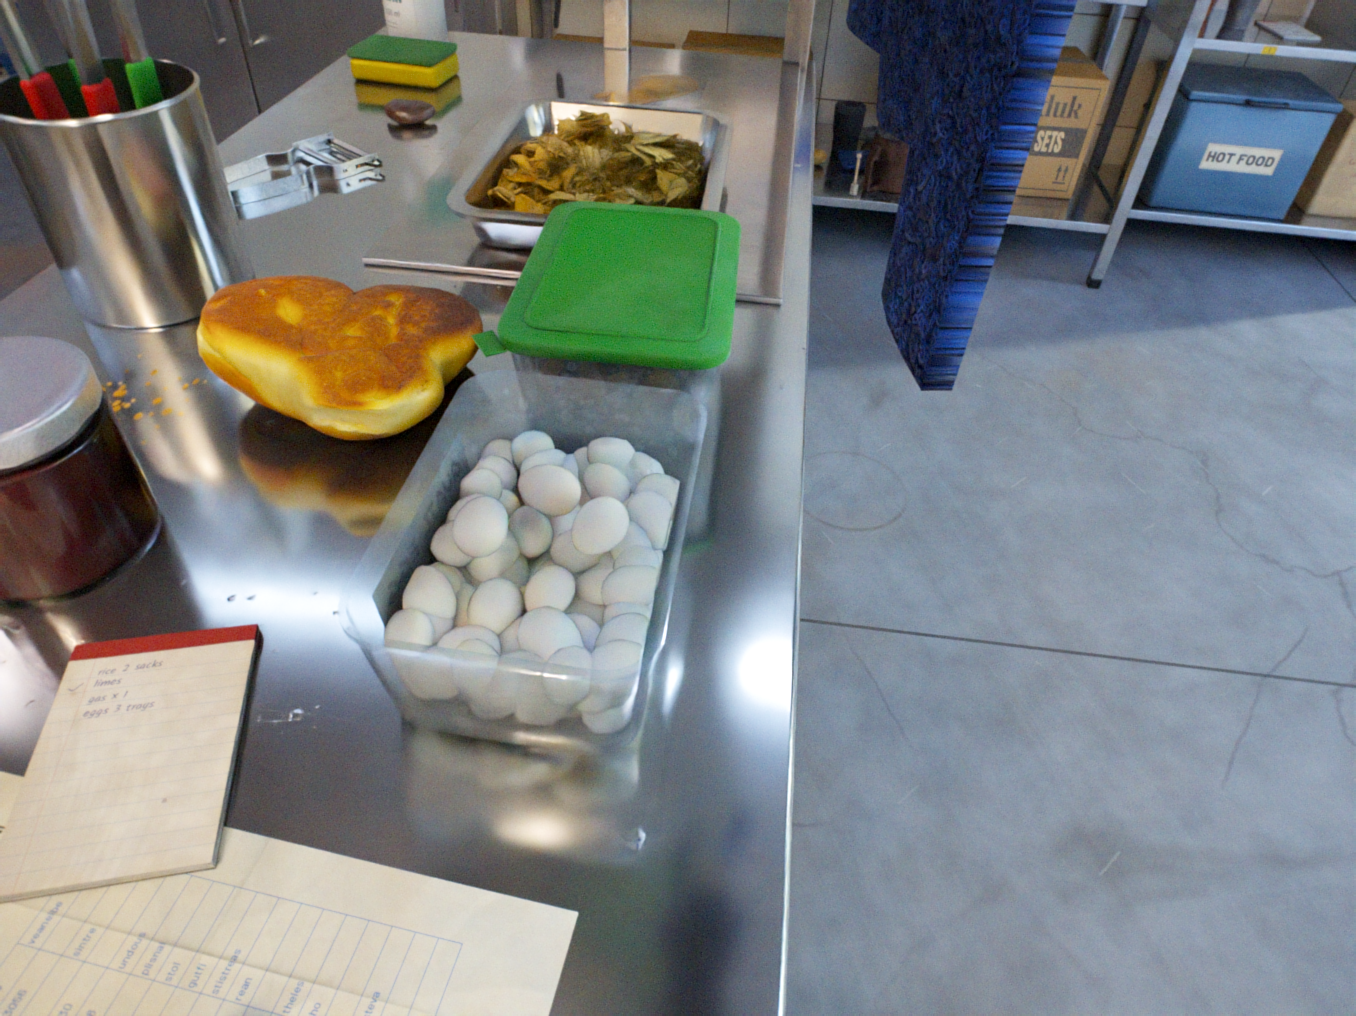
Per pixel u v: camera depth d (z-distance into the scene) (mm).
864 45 2656
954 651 1476
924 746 1338
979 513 1735
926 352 112
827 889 1168
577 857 326
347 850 324
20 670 375
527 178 710
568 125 795
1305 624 1554
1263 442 1950
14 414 359
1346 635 1538
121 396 520
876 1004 1065
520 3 2697
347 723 364
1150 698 1421
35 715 359
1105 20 2533
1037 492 1789
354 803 338
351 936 301
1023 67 91
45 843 314
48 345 396
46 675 374
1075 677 1446
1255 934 1146
